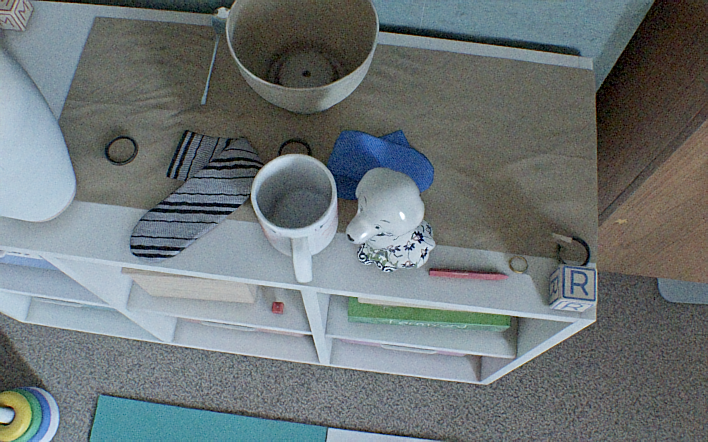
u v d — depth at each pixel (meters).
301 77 0.755
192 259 0.691
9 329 1.274
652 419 1.235
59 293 0.954
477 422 1.230
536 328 0.846
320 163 0.627
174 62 0.780
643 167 0.843
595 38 0.785
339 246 0.699
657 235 1.001
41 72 0.773
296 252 0.611
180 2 0.818
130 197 0.714
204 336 1.212
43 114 0.576
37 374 1.243
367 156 0.729
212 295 0.927
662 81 0.808
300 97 0.662
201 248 0.695
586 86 0.779
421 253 0.650
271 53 0.763
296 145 0.742
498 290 0.685
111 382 1.242
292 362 1.265
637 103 0.888
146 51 0.785
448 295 0.682
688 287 1.311
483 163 0.738
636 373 1.268
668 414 1.239
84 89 0.764
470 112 0.762
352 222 0.575
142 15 0.806
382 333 0.944
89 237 0.697
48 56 0.782
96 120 0.749
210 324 1.065
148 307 0.950
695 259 1.079
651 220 0.951
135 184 0.720
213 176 0.717
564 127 0.758
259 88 0.671
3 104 0.517
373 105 0.763
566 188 0.729
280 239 0.634
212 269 0.687
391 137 0.744
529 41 0.809
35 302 1.227
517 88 0.776
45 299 1.072
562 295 0.643
